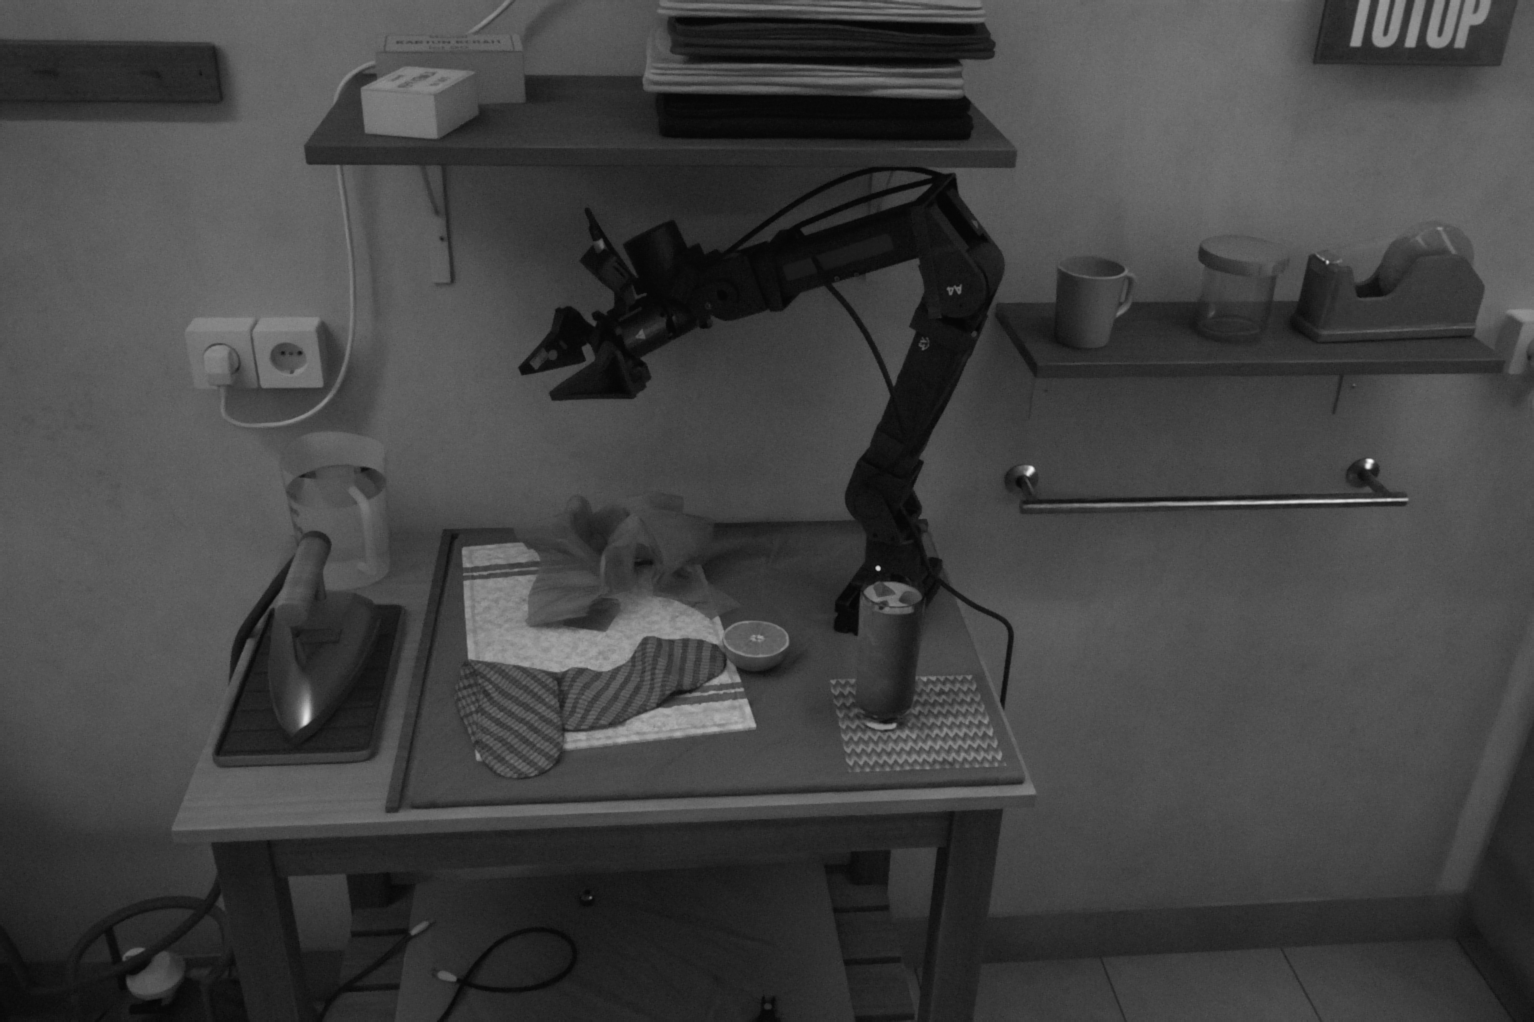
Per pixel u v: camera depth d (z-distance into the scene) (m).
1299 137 1.634
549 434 1.723
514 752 1.354
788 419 1.745
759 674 1.492
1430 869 2.242
